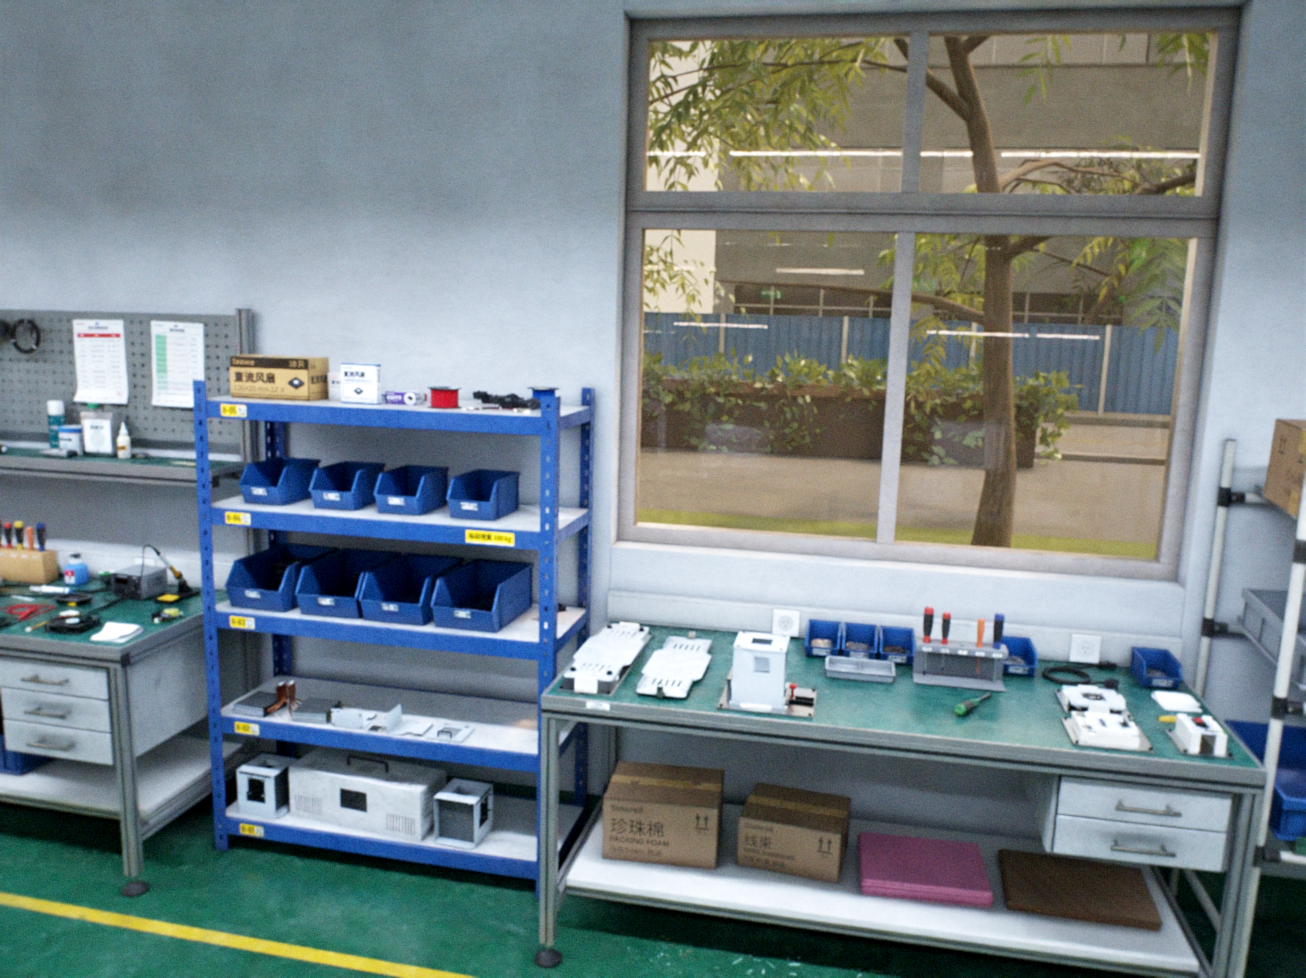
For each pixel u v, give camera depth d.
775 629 3.276
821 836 2.925
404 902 3.118
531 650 3.028
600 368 3.304
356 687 3.595
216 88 3.422
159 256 3.567
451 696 3.541
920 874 2.912
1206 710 2.739
